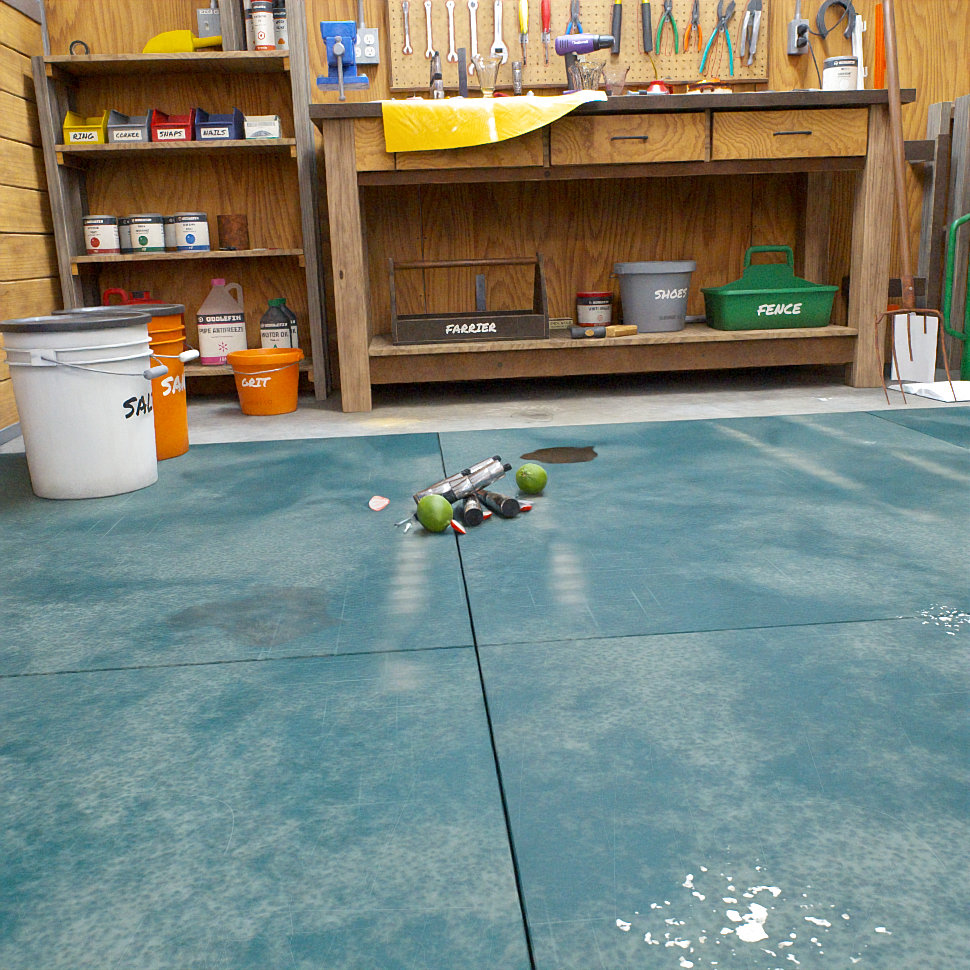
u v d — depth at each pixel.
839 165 3.057
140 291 3.343
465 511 1.799
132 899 0.793
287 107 3.401
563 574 1.526
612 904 0.766
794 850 0.825
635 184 3.554
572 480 2.120
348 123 2.894
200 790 0.950
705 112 2.988
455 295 3.594
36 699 1.159
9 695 1.173
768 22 3.435
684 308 3.295
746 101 2.940
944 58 3.539
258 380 3.046
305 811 0.908
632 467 2.220
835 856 0.815
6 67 2.954
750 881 0.787
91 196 3.417
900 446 2.335
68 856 0.853
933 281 3.485
